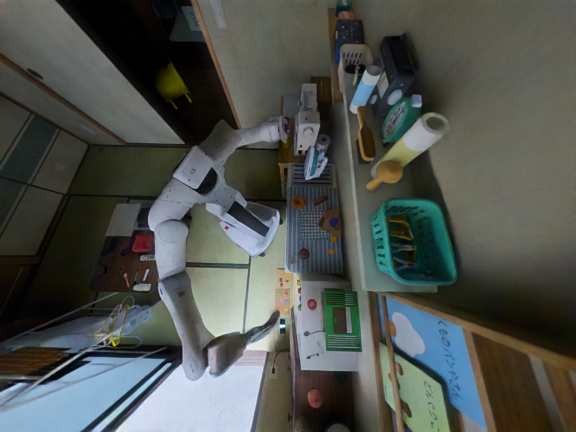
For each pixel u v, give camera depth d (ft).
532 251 0.684
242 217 3.286
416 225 1.182
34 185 5.170
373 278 1.122
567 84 0.609
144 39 6.292
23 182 4.953
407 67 1.194
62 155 5.791
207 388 4.366
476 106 0.905
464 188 0.955
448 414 0.944
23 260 4.984
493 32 0.837
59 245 5.454
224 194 2.255
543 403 0.639
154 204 1.459
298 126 2.931
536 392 0.649
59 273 5.198
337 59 2.320
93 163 6.378
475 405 0.844
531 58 0.702
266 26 3.085
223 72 3.886
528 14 0.714
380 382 1.391
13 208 4.833
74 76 4.133
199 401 4.287
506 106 0.779
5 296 4.747
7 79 4.189
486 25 0.868
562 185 0.614
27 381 2.543
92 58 3.735
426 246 1.098
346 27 2.307
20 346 3.292
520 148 0.728
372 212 1.261
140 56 7.234
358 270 2.328
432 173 1.171
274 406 2.940
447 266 0.963
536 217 0.676
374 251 1.175
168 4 8.384
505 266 0.767
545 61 0.663
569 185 0.598
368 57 2.084
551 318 0.631
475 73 0.914
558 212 0.621
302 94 3.142
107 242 4.346
